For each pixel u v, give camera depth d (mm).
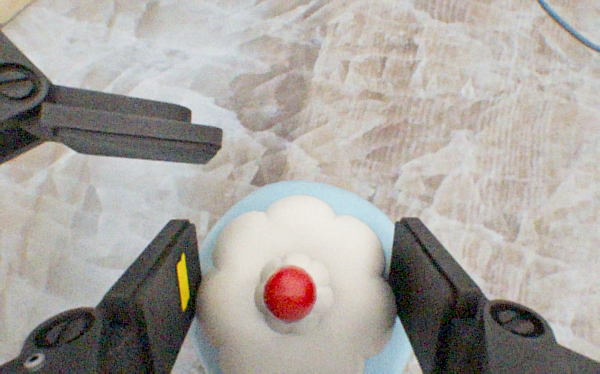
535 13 306
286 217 101
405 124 282
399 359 110
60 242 258
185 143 82
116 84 287
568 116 285
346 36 299
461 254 259
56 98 76
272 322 91
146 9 303
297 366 87
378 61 294
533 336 61
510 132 281
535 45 299
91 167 271
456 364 68
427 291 78
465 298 68
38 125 74
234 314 92
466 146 278
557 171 274
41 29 297
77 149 87
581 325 249
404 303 95
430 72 292
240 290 95
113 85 287
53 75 288
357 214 122
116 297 64
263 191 133
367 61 294
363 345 89
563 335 248
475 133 281
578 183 272
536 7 307
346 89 288
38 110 73
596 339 247
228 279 96
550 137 280
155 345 73
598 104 287
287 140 278
